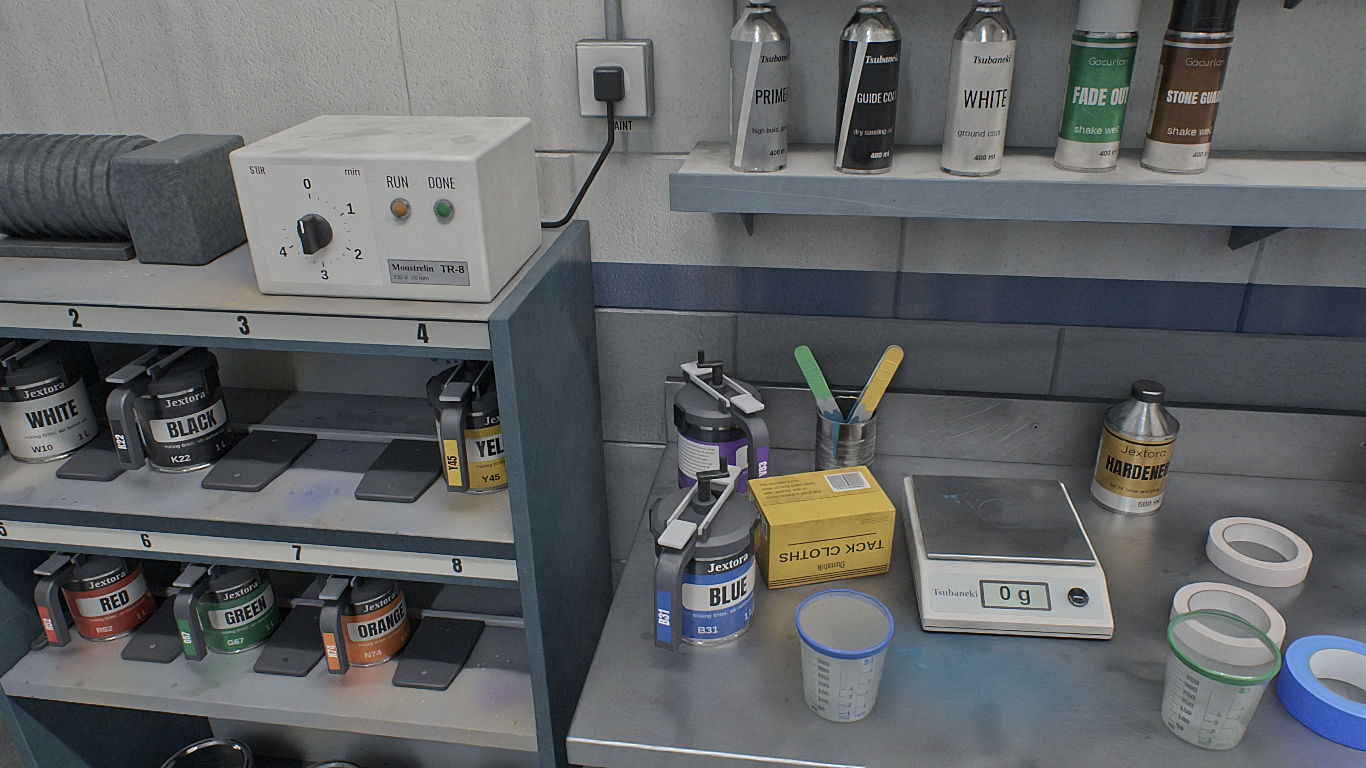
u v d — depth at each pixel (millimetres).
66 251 1208
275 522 1184
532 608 1182
